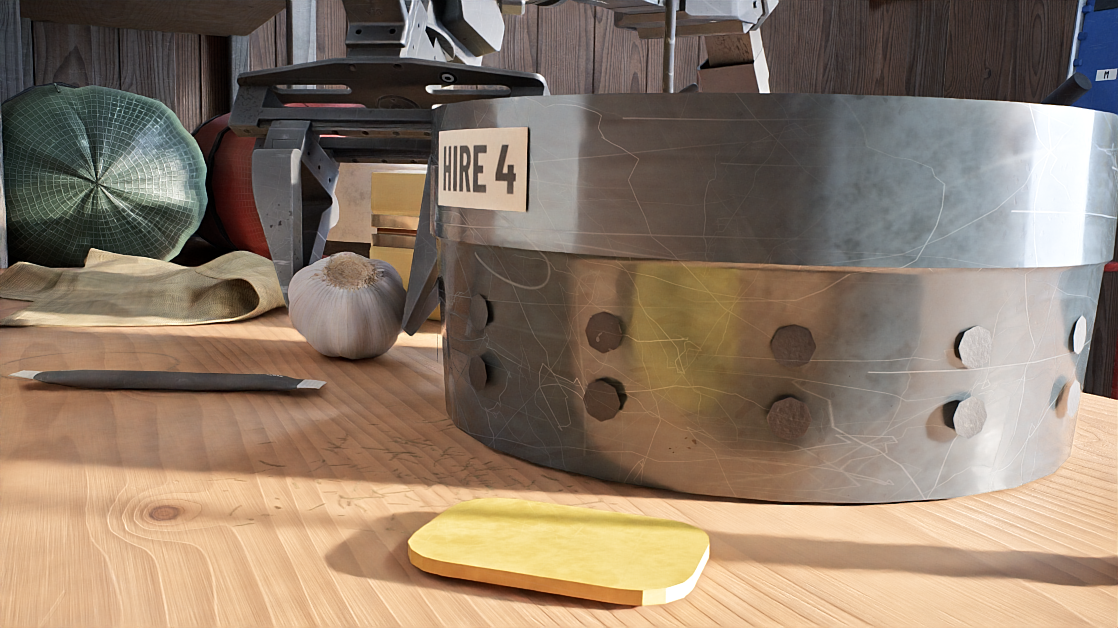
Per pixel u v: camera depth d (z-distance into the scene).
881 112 0.234
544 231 0.263
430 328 0.530
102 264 0.704
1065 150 0.252
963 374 0.252
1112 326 2.391
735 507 0.250
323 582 0.198
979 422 0.254
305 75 0.460
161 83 1.938
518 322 0.277
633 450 0.261
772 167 0.237
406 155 0.475
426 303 0.435
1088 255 0.268
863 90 2.697
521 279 0.273
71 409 0.333
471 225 0.285
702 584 0.202
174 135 0.880
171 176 0.871
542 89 0.441
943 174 0.238
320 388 0.375
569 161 0.256
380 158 0.478
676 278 0.248
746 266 0.242
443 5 0.487
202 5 1.592
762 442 0.250
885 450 0.251
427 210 0.427
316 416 0.332
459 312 0.305
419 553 0.202
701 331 0.248
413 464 0.280
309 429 0.315
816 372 0.246
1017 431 0.265
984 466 0.262
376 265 0.429
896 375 0.247
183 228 0.893
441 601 0.190
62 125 0.827
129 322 0.512
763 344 0.245
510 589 0.197
